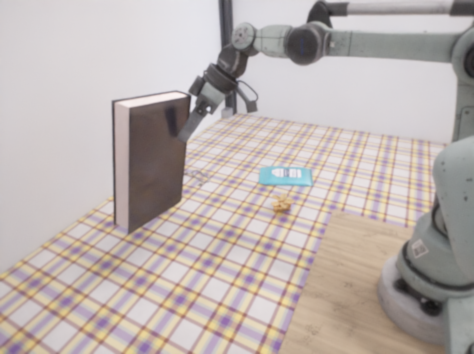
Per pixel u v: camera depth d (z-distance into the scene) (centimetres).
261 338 48.9
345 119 113.5
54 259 65.3
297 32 40.1
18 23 56.0
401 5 38.2
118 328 51.4
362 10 40.6
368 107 107.7
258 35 44.6
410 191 80.2
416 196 78.3
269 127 119.0
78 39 66.8
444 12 36.3
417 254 44.7
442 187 9.5
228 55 47.1
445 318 41.6
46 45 61.1
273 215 74.4
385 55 38.6
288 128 117.5
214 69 47.1
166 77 94.4
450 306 41.6
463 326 39.2
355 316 50.4
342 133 111.7
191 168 95.1
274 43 43.3
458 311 41.0
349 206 76.1
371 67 101.2
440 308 46.0
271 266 61.2
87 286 59.0
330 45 41.6
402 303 47.0
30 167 63.3
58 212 71.1
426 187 81.4
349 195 79.9
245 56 48.0
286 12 105.1
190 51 102.3
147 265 62.8
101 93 74.8
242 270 60.6
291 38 40.9
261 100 125.7
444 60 35.6
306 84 113.9
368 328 48.6
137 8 79.2
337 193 80.8
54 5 60.9
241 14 112.5
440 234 42.0
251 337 49.1
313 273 58.1
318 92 113.3
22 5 56.0
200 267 61.7
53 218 70.3
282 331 49.8
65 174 70.7
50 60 62.4
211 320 51.9
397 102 102.6
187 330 50.6
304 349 46.3
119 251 66.4
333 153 99.3
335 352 45.7
